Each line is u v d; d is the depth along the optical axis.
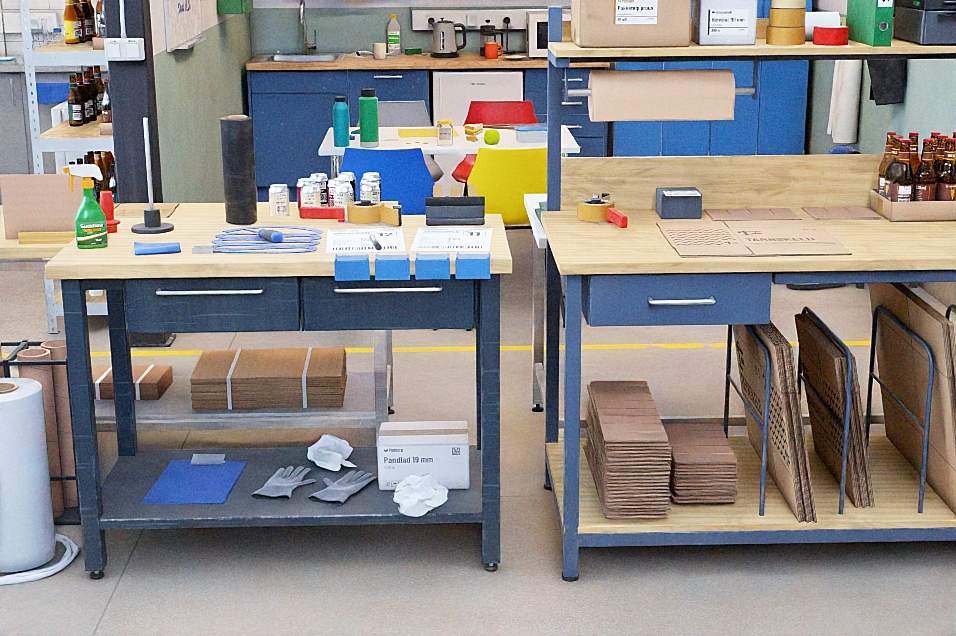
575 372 3.838
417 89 8.923
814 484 4.243
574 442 3.891
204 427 4.719
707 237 3.988
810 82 9.162
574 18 4.149
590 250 3.870
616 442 3.917
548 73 4.283
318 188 4.856
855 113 8.078
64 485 4.471
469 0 9.361
